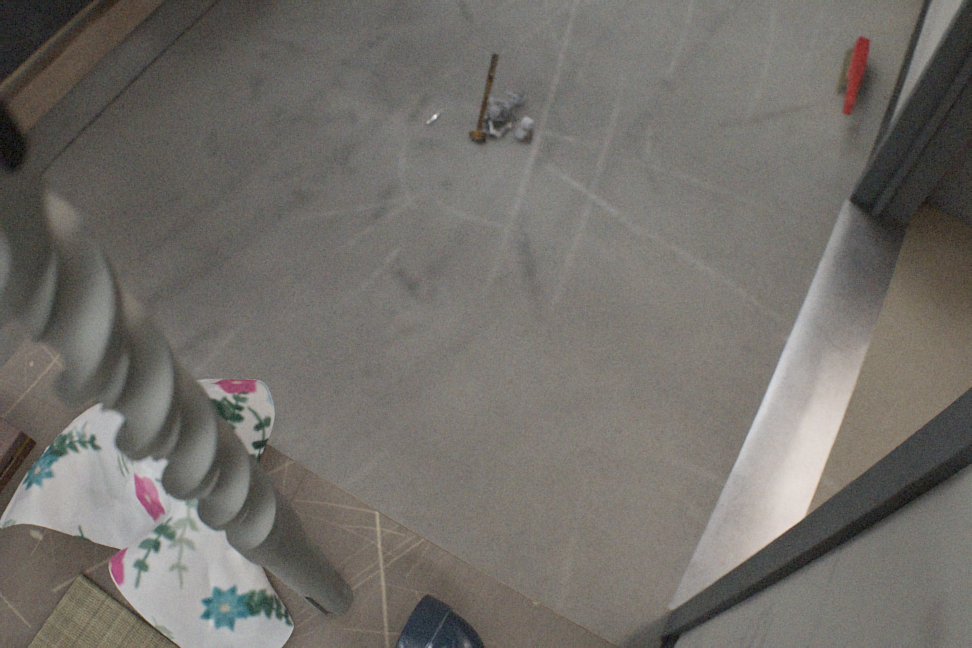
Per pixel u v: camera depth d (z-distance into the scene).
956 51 1.196
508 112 1.651
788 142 1.654
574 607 1.213
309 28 1.801
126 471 0.352
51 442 0.390
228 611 0.335
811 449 1.330
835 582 0.567
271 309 1.454
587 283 1.485
